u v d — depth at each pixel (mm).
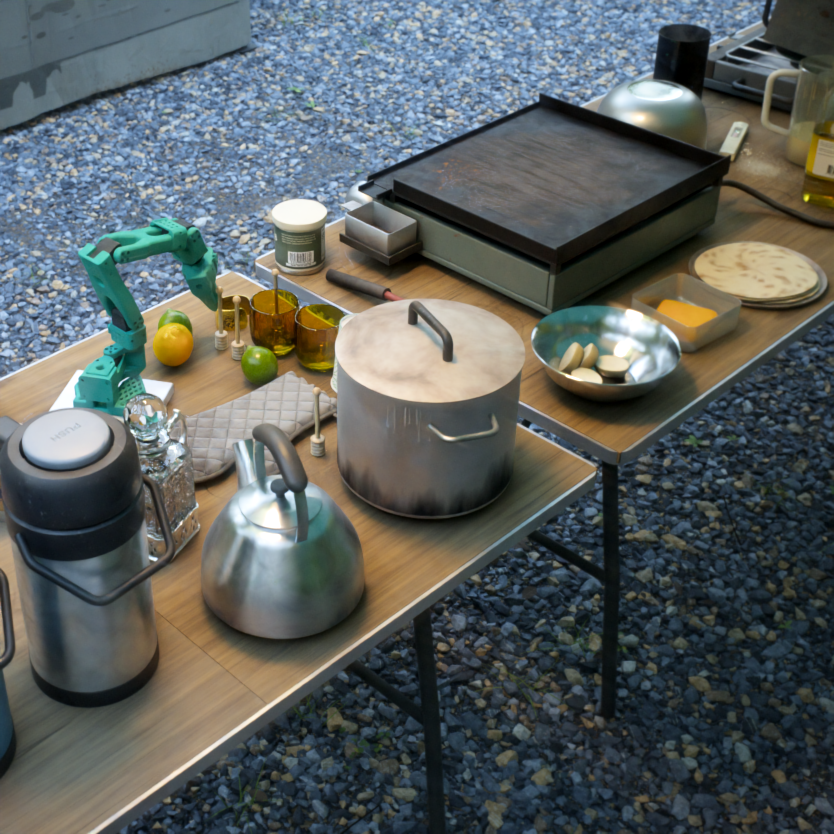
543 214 2222
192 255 2005
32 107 4683
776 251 2306
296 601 1554
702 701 2451
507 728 2409
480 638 2598
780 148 2674
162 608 1658
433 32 5361
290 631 1572
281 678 1554
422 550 1728
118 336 1986
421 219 2293
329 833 2244
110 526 1405
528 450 1893
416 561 1711
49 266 3882
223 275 2337
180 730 1496
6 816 1409
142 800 1422
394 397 1656
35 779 1447
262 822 2263
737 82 2833
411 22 5469
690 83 2683
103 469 1383
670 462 3023
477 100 4761
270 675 1559
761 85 2824
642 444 1907
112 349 1984
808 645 2548
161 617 1645
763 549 2784
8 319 3650
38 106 4704
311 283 2303
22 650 1607
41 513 1383
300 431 1925
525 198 2272
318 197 4184
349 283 2257
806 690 2457
